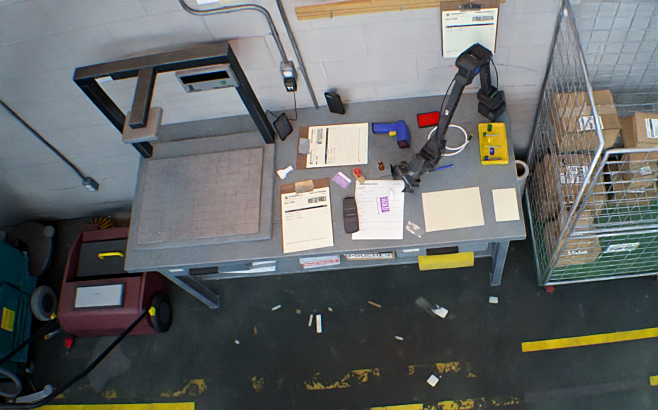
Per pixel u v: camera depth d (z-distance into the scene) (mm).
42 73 2122
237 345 3119
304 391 3031
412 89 2611
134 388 3010
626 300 3236
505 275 3288
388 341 3141
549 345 3138
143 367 3057
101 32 1981
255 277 3270
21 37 1907
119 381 3022
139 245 2342
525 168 3036
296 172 2515
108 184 3070
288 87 2362
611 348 3132
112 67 1930
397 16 2155
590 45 2419
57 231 3369
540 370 3087
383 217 2435
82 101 2346
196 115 2588
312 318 3184
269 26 2116
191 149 2521
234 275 3023
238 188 2433
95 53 2081
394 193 2478
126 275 3216
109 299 2884
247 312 3191
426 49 2358
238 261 2374
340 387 3043
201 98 2474
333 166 2523
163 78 2302
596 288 3262
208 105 2530
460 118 2623
